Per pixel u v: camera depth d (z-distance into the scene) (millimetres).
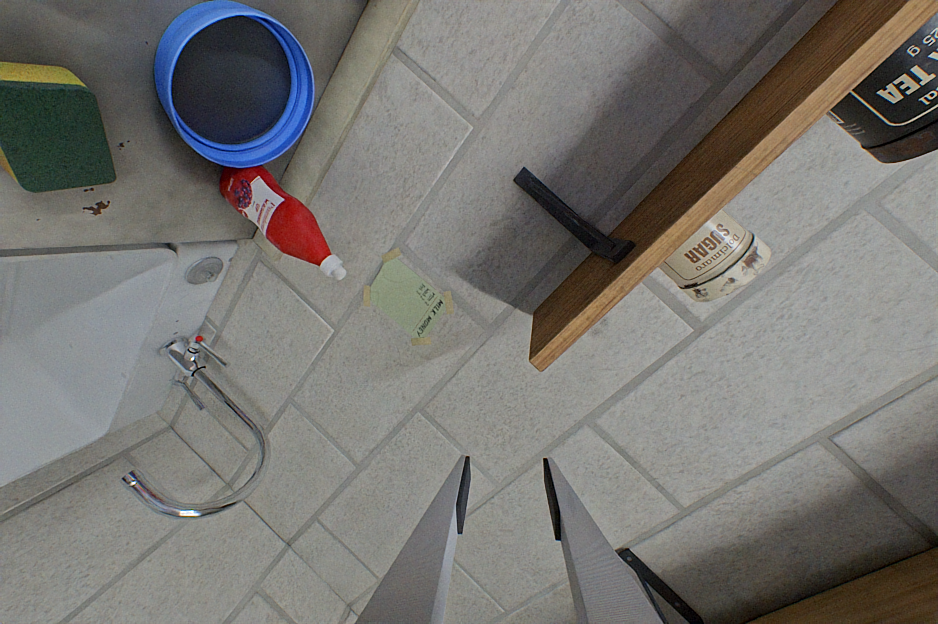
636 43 403
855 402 429
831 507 466
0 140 248
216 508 532
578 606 84
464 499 124
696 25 383
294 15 383
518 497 606
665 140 419
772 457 473
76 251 414
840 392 431
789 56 342
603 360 505
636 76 411
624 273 283
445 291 551
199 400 704
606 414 525
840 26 273
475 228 511
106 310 608
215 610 668
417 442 641
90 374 672
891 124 274
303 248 448
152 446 792
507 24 434
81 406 708
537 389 546
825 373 430
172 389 810
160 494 500
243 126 424
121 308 598
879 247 386
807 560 492
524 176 463
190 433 833
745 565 520
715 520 516
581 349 510
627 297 474
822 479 460
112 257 567
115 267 572
